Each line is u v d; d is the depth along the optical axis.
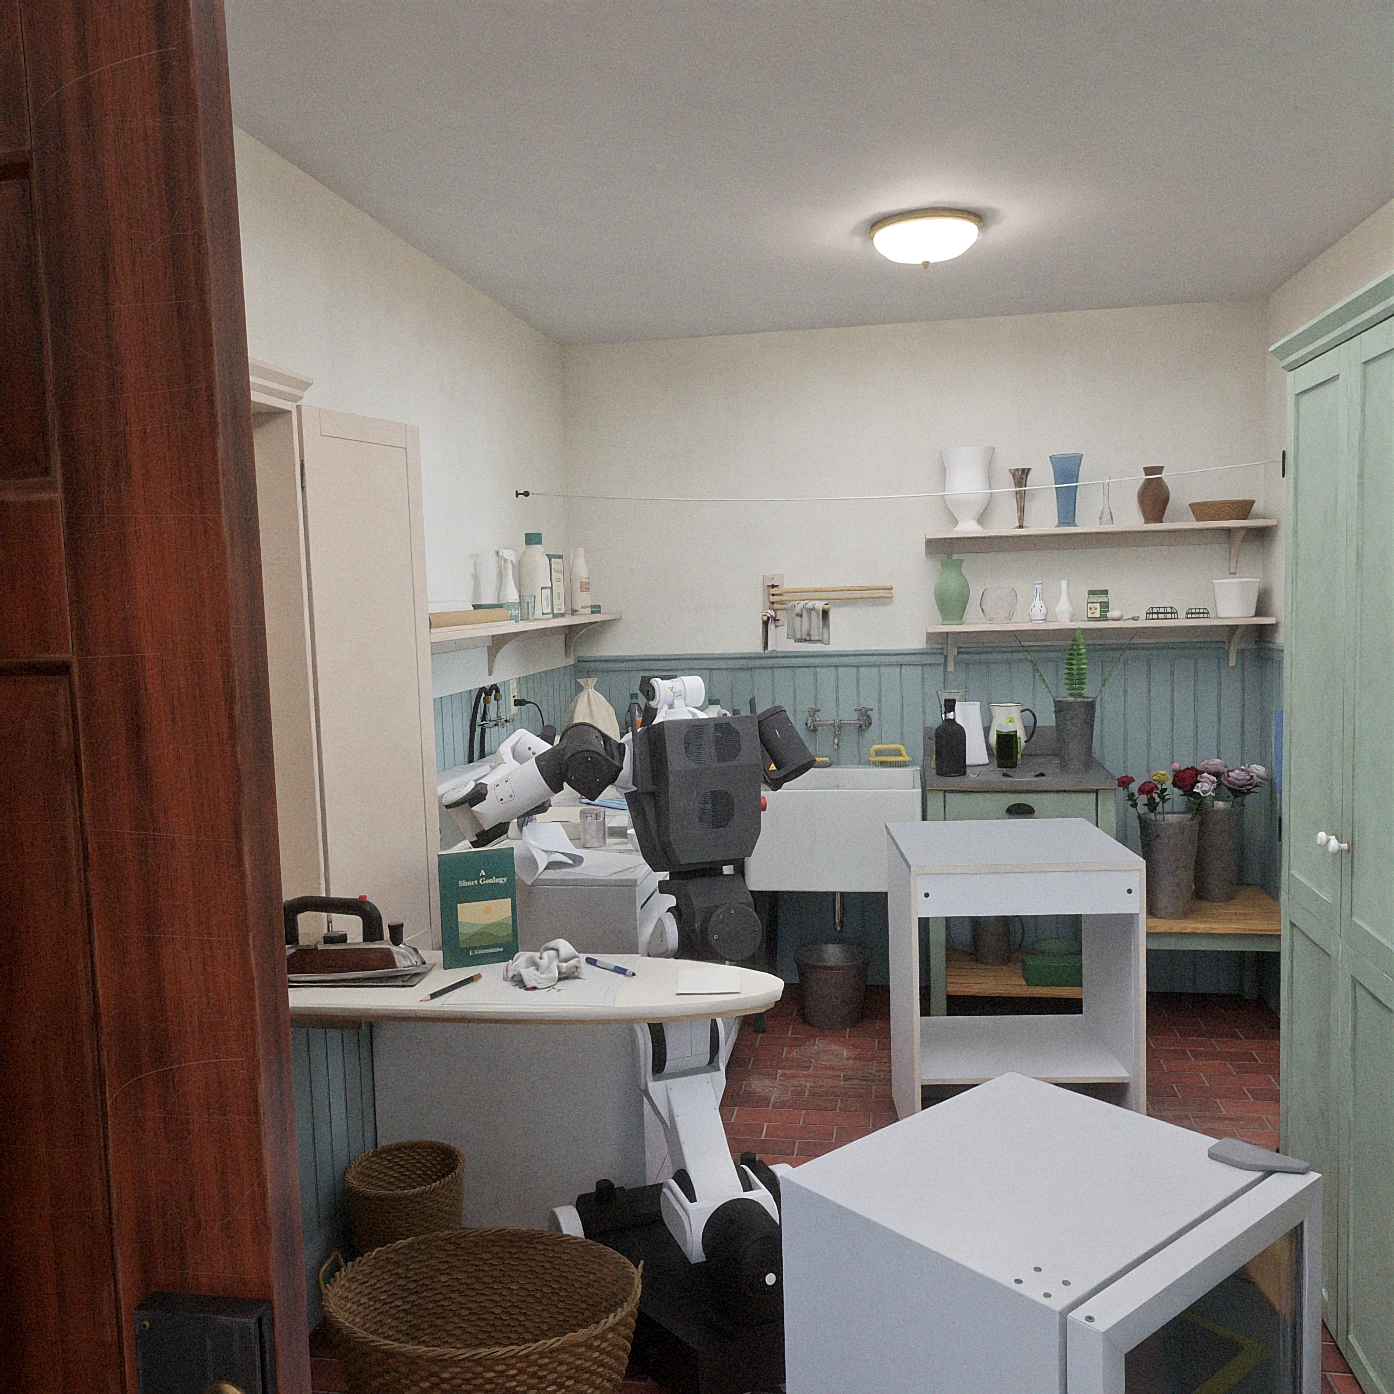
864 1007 4.705
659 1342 2.446
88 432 0.769
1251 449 4.543
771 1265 2.386
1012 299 4.370
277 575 2.516
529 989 2.238
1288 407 2.764
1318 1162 2.678
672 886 2.603
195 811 0.780
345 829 2.640
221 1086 0.795
